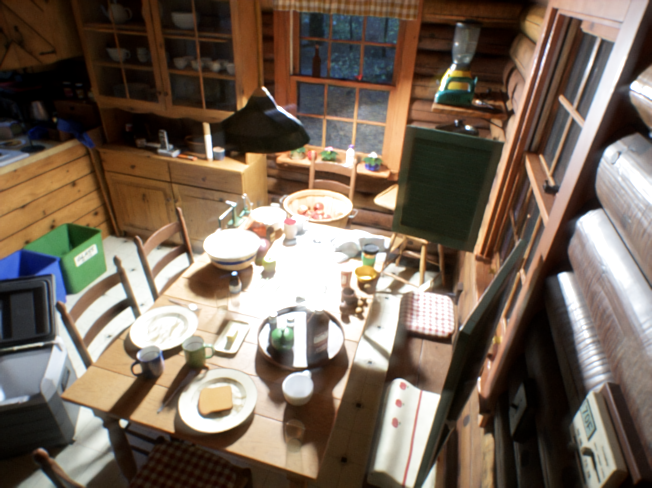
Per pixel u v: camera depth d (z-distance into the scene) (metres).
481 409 1.260
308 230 2.509
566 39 1.470
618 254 0.696
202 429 1.356
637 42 0.716
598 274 0.724
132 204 3.481
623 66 0.739
